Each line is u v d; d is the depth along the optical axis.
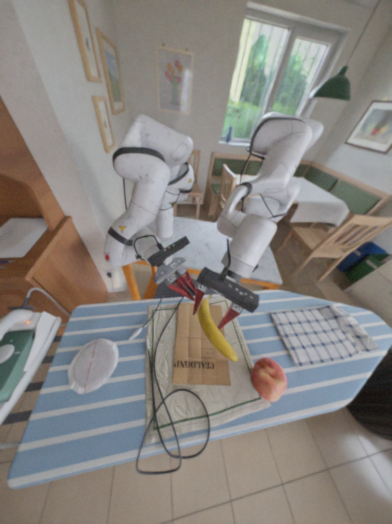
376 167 1.932
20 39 0.485
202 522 0.740
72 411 0.368
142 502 0.761
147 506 0.755
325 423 1.025
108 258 0.445
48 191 0.779
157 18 1.524
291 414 0.404
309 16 1.642
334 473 0.883
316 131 0.429
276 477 0.853
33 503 0.731
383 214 1.882
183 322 0.537
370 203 1.940
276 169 0.372
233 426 0.378
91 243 1.087
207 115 2.104
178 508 0.759
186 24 1.571
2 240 0.719
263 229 0.309
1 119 0.559
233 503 0.784
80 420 0.360
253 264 0.334
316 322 0.584
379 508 0.817
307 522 0.768
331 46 1.883
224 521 0.747
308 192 1.978
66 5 0.705
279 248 2.122
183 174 0.605
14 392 0.374
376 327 0.604
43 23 0.560
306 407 0.416
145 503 0.760
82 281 1.040
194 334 0.513
